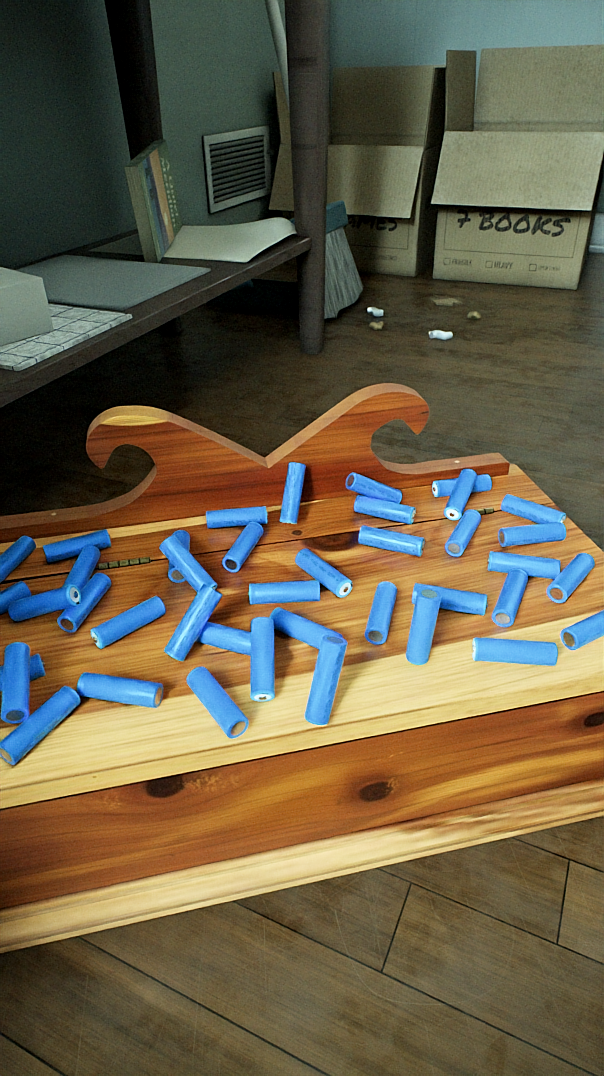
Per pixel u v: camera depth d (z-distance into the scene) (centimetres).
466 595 45.2
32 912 40.9
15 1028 37.2
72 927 41.0
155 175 99.1
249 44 153.1
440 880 43.4
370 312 141.9
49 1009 38.0
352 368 117.2
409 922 41.3
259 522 54.8
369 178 156.2
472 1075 35.0
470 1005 37.6
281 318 141.5
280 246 106.5
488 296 151.2
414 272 165.8
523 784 45.8
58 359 66.9
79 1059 36.0
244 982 38.8
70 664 42.8
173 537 48.2
